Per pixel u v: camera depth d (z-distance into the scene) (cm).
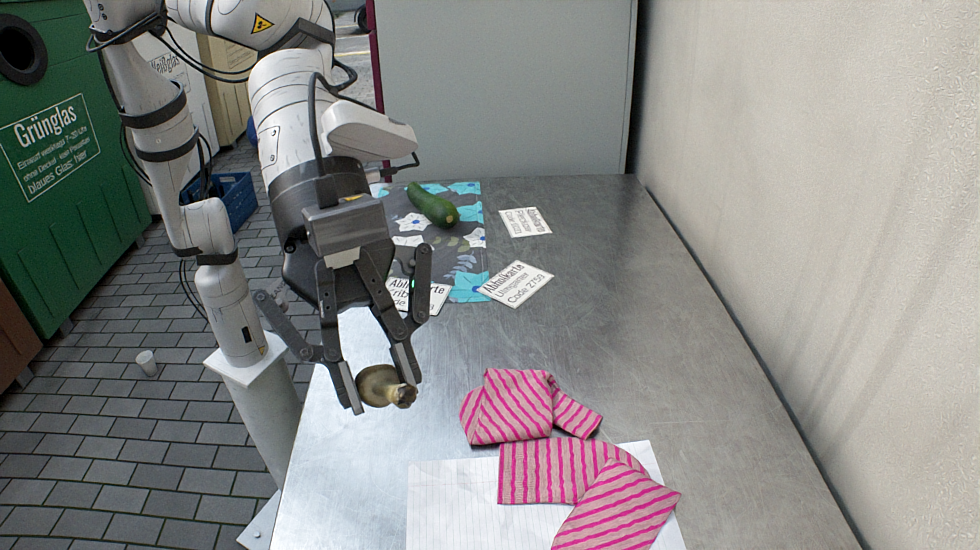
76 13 198.9
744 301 73.2
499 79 108.9
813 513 44.3
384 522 47.4
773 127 61.5
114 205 240.5
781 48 56.6
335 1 874.6
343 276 35.3
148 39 263.3
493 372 62.2
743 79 67.7
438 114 112.7
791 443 52.1
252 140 376.7
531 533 46.1
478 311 75.1
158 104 59.3
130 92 56.5
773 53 58.7
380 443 55.8
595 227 94.6
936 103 34.3
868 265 44.9
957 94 32.3
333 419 58.6
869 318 44.9
